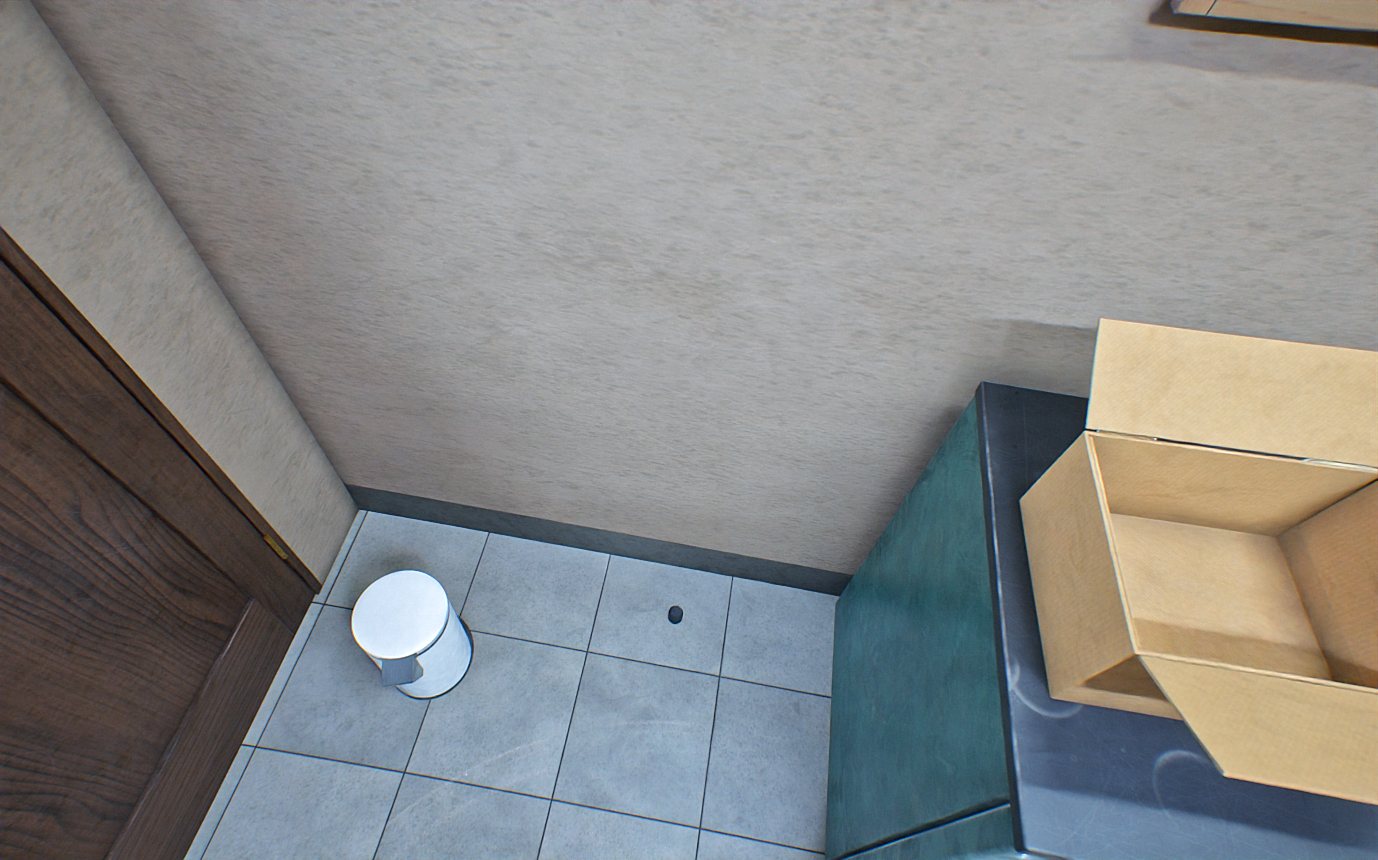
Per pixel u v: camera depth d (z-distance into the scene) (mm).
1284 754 566
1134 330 789
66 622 1024
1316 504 834
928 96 742
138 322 1032
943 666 974
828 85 749
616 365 1170
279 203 1006
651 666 1624
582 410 1288
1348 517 807
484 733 1525
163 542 1171
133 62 869
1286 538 882
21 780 1010
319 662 1581
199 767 1357
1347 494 812
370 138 894
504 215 955
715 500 1470
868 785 1212
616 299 1047
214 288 1164
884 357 1056
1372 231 794
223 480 1263
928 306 965
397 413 1396
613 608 1691
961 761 870
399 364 1265
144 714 1206
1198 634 821
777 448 1286
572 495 1551
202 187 1007
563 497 1565
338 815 1429
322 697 1543
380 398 1363
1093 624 716
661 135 824
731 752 1538
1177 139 742
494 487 1579
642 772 1505
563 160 872
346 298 1145
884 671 1228
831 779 1457
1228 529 896
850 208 862
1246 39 665
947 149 784
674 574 1748
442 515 1736
